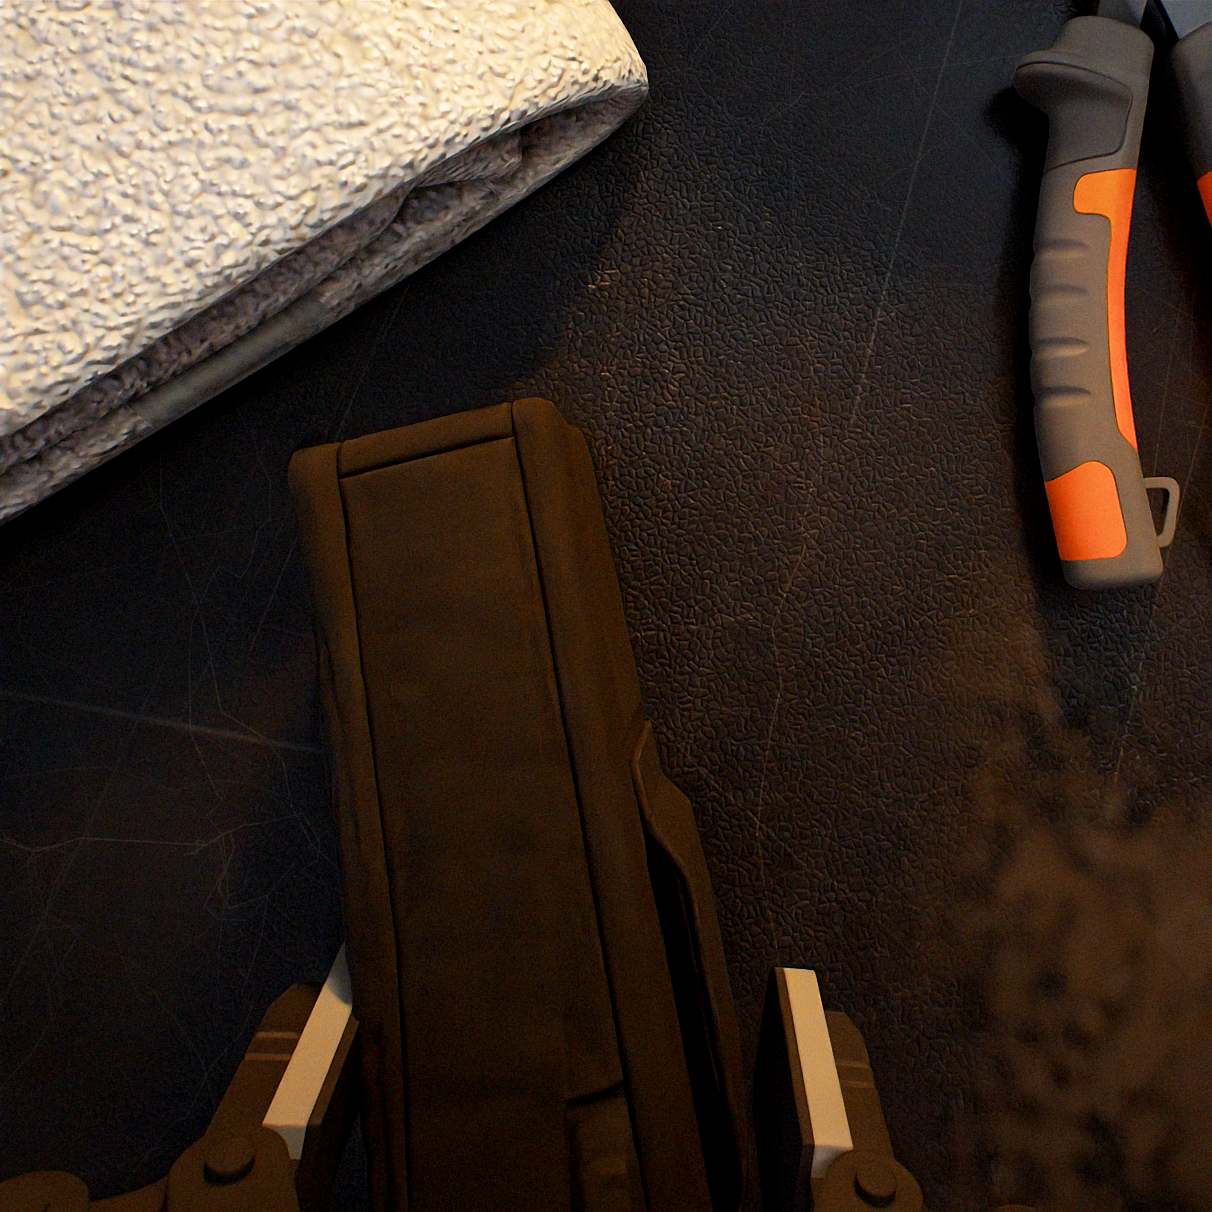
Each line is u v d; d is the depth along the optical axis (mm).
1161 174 270
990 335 260
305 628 236
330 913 228
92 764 229
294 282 218
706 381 252
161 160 198
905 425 255
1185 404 262
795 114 264
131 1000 223
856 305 258
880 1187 146
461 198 235
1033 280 250
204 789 230
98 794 228
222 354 225
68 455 220
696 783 238
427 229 234
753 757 240
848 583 248
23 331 196
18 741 228
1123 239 246
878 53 268
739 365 253
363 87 203
